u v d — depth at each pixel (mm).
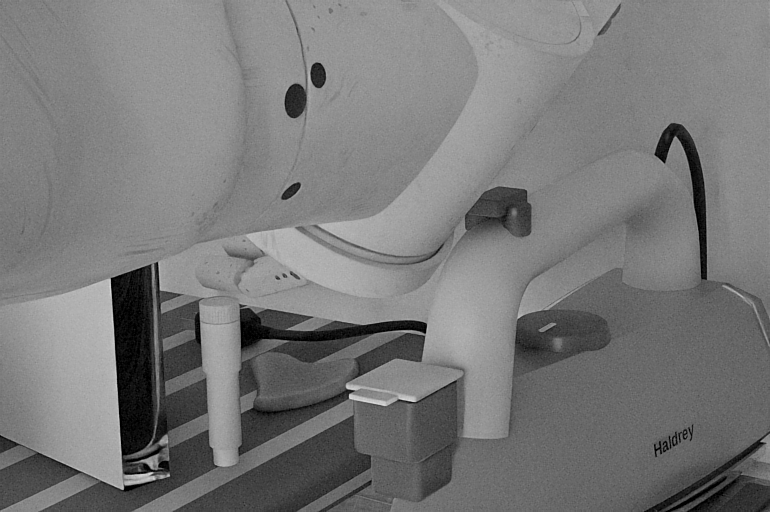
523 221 641
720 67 905
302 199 403
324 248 466
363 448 603
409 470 602
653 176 738
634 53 931
